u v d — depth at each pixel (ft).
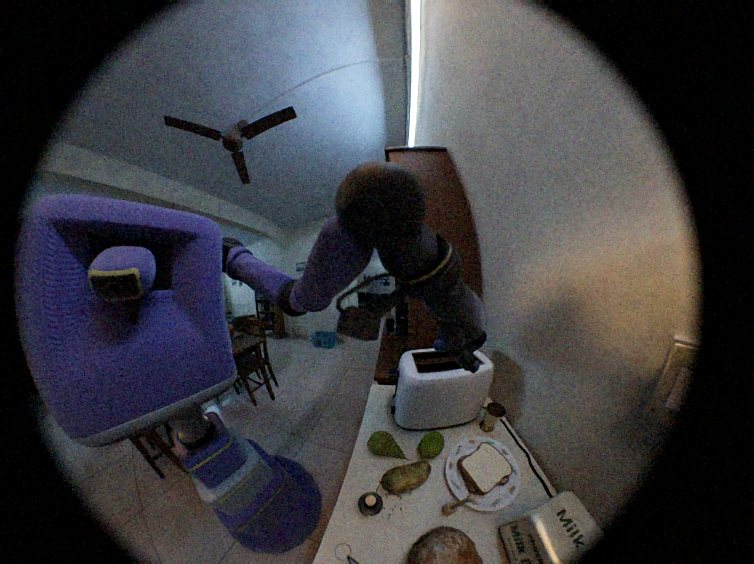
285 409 3.276
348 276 0.443
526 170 0.304
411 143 2.313
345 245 0.320
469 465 0.290
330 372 5.763
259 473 0.554
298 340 9.846
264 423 2.509
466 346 0.402
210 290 0.630
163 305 0.353
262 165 3.294
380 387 1.469
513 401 0.525
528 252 0.546
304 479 1.019
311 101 1.388
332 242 0.341
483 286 1.256
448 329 0.368
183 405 0.294
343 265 0.386
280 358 6.843
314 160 3.769
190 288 0.502
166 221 0.282
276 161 3.339
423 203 0.237
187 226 0.418
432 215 1.374
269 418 2.750
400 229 0.251
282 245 9.680
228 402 2.821
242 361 3.559
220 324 0.702
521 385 0.506
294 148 2.972
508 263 0.801
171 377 0.288
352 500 0.270
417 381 0.781
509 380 0.659
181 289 0.461
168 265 0.426
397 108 1.664
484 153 0.604
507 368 0.728
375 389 1.440
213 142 1.393
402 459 0.536
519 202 0.497
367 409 1.124
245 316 10.504
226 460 0.417
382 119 2.109
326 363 6.591
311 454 1.859
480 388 0.640
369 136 2.815
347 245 0.317
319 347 8.597
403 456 0.537
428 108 0.934
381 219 0.234
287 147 2.844
